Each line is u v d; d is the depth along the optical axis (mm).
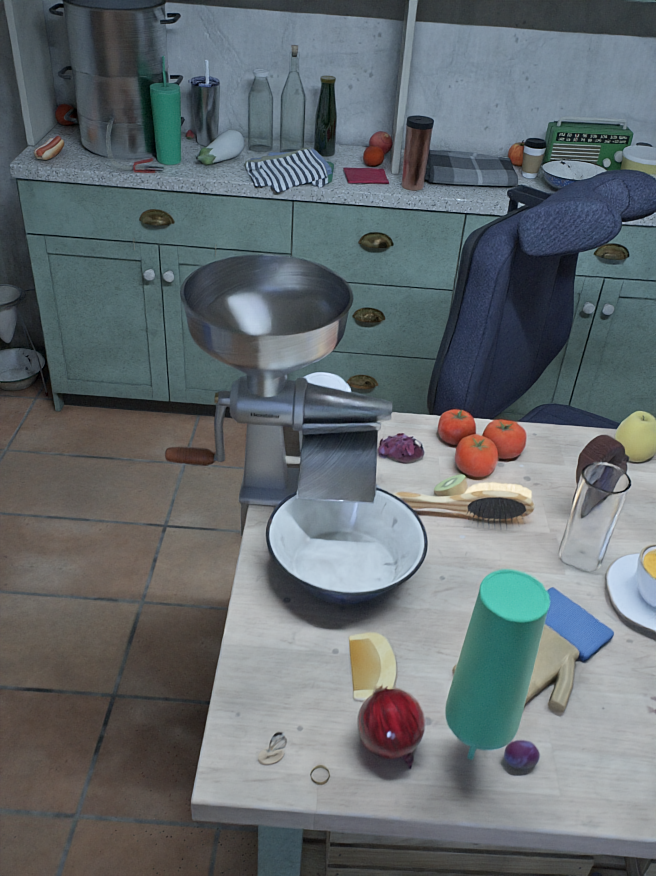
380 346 2716
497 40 2522
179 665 2136
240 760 1006
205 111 2556
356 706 1074
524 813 974
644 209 1809
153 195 2452
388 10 2491
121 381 2859
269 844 1146
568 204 1688
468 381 1917
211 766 998
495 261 1798
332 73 2601
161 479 2704
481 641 864
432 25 2507
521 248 1758
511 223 1835
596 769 1024
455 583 1254
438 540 1325
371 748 988
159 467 2751
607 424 2246
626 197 1797
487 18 2488
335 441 1318
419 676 1117
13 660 2121
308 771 999
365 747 1029
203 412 2982
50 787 1862
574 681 1125
